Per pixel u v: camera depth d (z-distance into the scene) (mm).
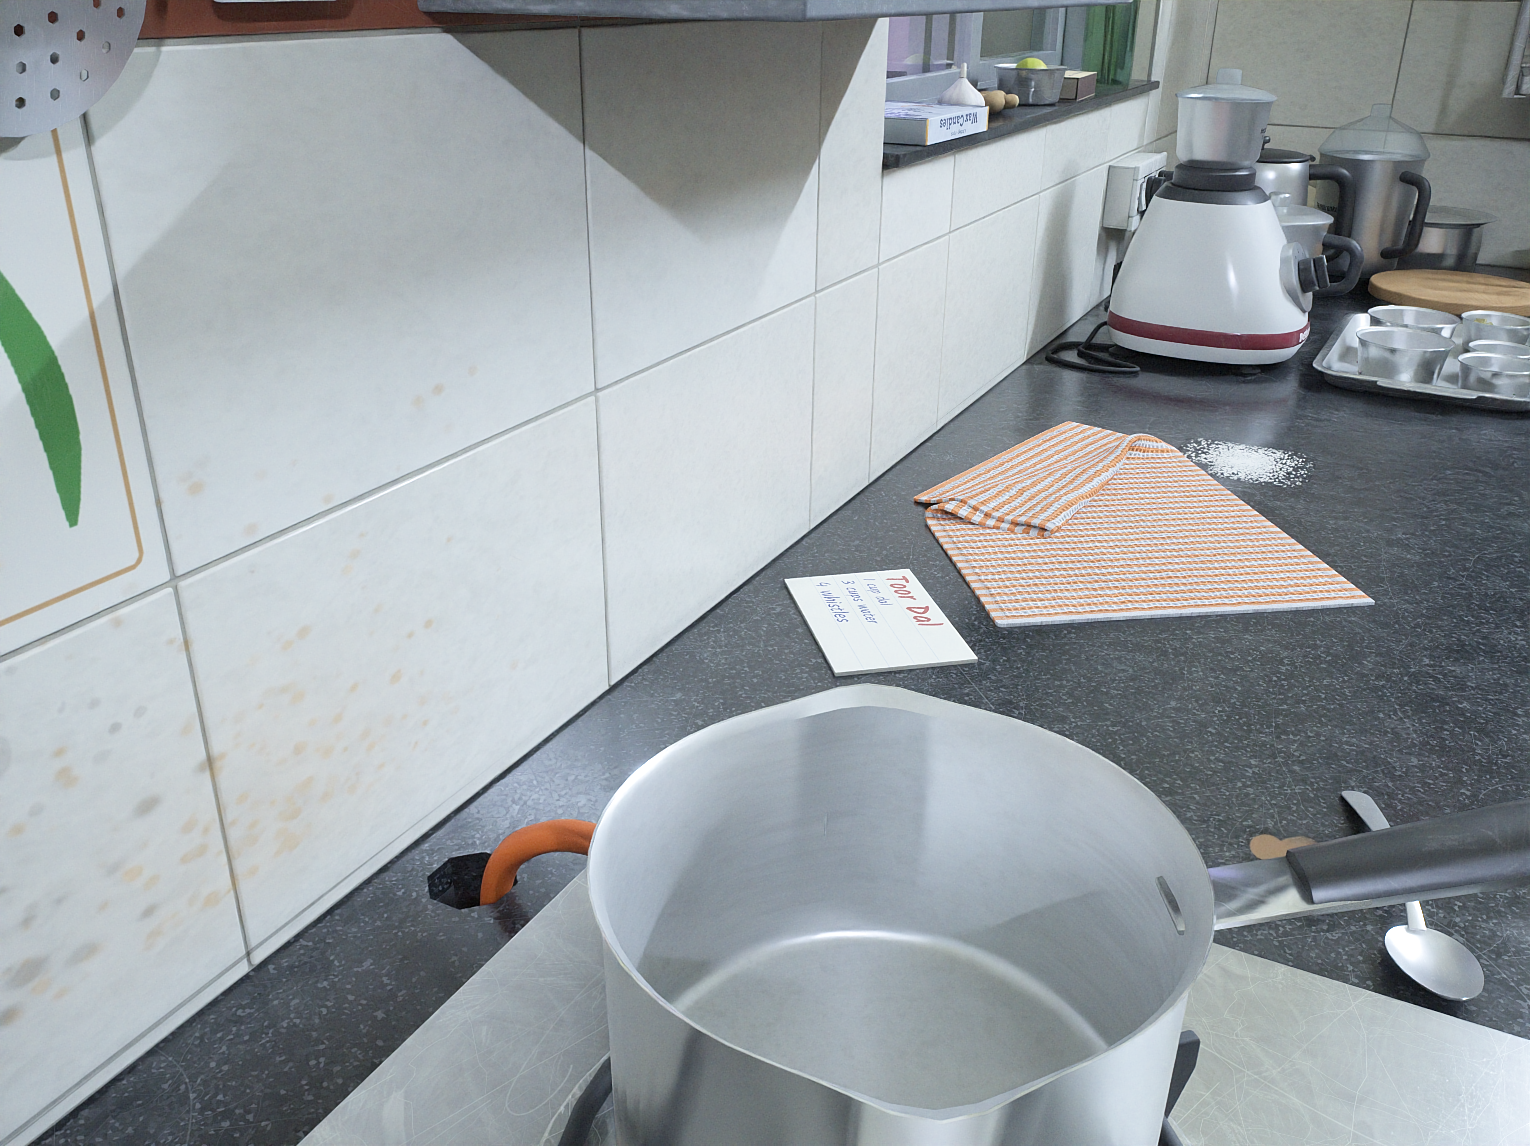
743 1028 408
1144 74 1885
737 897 424
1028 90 1470
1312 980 490
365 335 591
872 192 1068
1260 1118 430
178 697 537
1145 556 1049
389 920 642
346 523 604
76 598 485
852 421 1128
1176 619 953
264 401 546
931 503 1157
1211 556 1051
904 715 415
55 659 483
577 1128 404
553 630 777
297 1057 561
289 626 585
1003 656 899
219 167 503
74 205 453
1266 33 2184
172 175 486
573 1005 474
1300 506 1161
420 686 676
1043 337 1634
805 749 415
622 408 795
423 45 587
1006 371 1520
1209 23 2176
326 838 635
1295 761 782
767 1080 281
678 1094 303
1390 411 1420
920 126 1115
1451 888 334
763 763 409
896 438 1235
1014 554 1050
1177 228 1532
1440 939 630
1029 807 405
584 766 768
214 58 492
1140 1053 293
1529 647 920
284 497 567
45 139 439
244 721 572
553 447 739
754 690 852
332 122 549
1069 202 1616
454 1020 467
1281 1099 438
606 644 838
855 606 960
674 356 842
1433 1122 430
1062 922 408
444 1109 430
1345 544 1084
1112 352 1619
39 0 402
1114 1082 290
